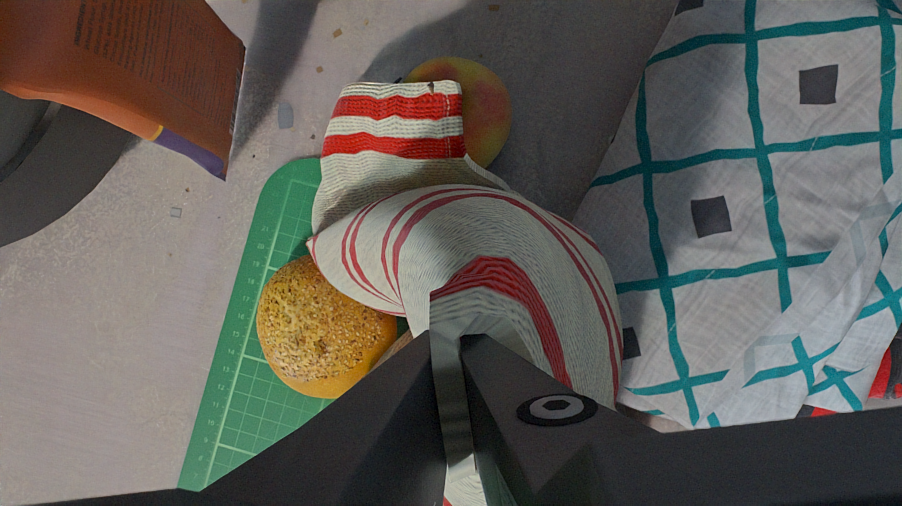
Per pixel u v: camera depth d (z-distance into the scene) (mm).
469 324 96
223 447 378
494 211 157
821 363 330
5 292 392
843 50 304
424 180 350
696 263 321
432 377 96
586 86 381
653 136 329
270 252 382
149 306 387
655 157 329
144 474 383
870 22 299
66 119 325
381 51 388
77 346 388
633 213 334
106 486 384
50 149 327
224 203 388
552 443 63
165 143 298
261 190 388
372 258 214
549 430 66
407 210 192
